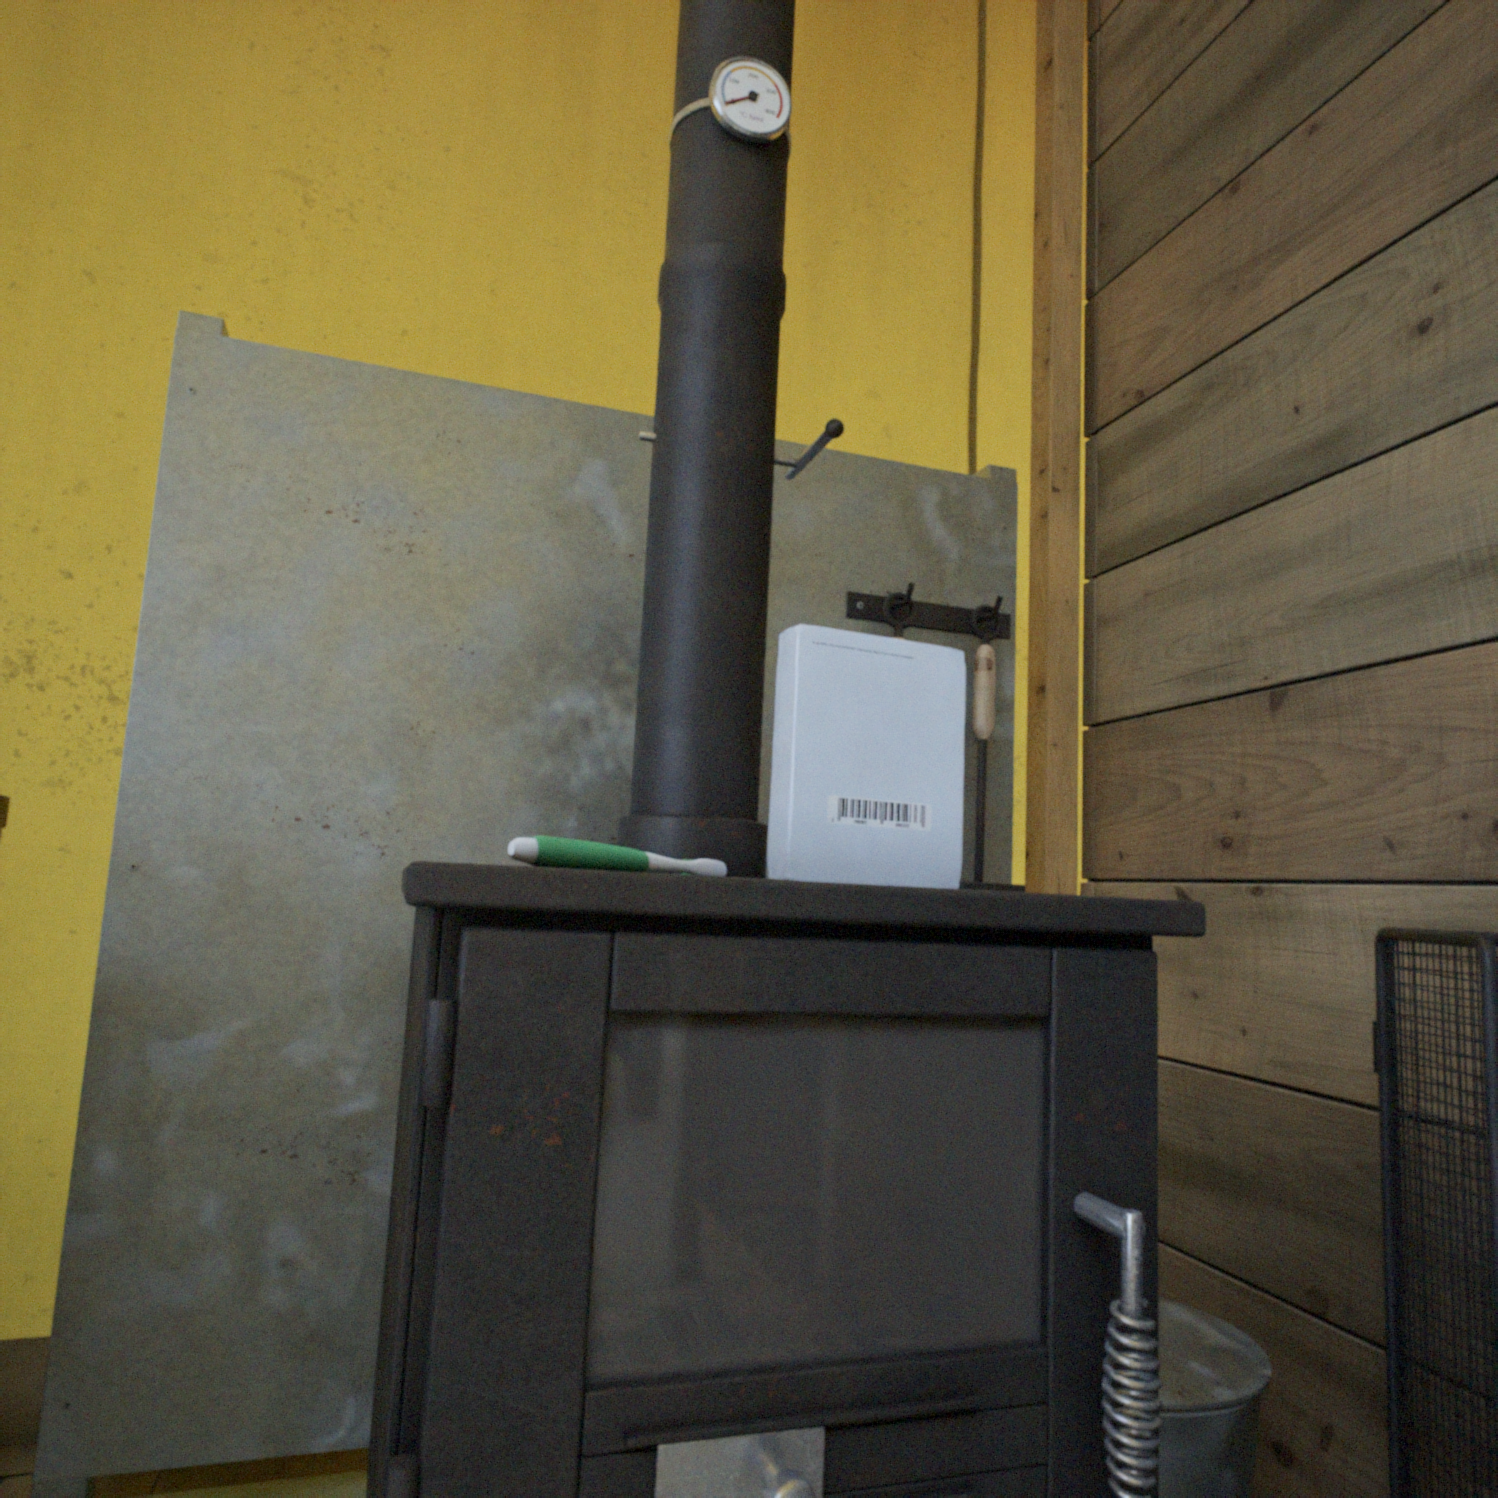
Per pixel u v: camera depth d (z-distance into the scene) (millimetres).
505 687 1072
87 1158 917
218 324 1027
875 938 557
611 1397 470
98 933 1110
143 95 1209
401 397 1071
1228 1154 1093
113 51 1203
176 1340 923
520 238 1332
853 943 530
